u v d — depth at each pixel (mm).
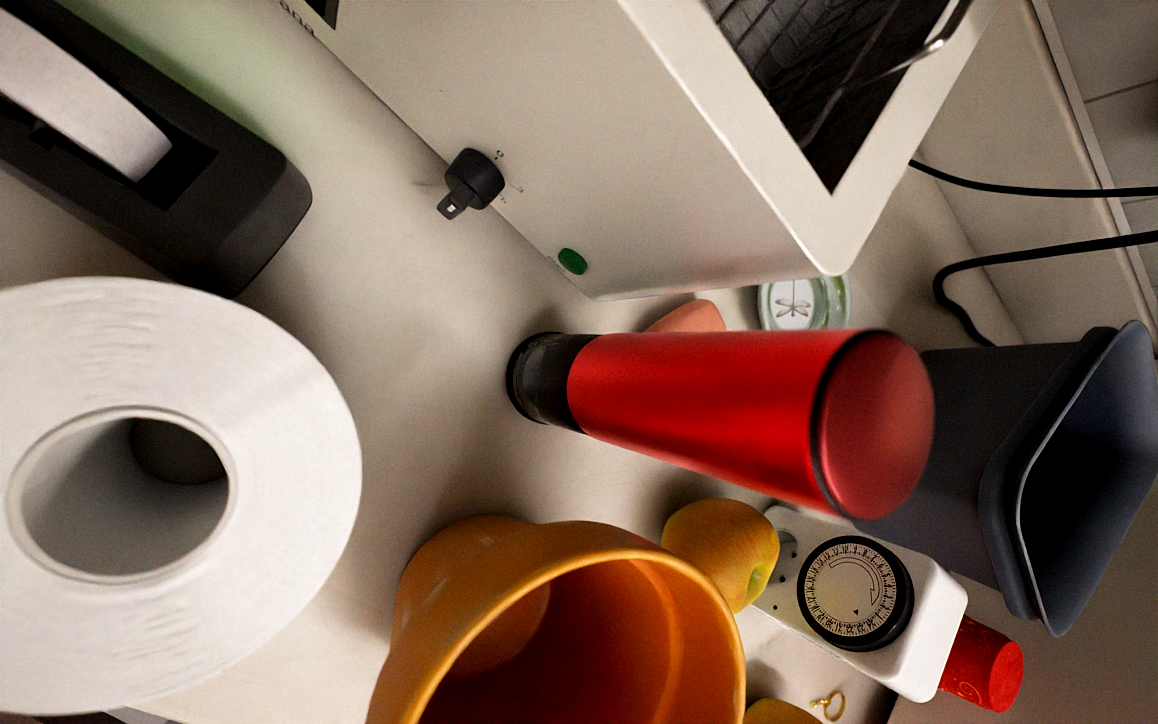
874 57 211
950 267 434
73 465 160
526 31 155
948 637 298
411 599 220
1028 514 395
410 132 263
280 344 153
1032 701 402
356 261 254
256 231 188
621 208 204
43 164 167
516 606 290
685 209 182
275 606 156
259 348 151
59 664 133
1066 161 410
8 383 127
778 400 131
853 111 196
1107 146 398
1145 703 363
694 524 312
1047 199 442
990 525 310
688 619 228
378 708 163
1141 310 478
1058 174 421
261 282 235
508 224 290
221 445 148
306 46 239
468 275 281
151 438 219
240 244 184
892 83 188
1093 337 368
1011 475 306
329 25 212
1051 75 373
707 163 158
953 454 351
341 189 249
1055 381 347
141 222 171
